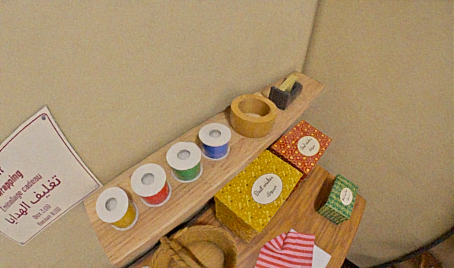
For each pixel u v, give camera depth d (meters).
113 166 0.293
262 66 0.485
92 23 0.143
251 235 0.515
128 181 0.303
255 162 0.617
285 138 0.705
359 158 0.729
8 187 0.112
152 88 0.275
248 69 0.444
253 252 0.598
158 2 0.189
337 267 0.508
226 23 0.301
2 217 0.095
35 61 0.106
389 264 0.659
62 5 0.095
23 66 0.094
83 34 0.142
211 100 0.408
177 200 0.285
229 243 0.542
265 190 0.539
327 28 0.552
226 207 0.511
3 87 0.077
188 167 0.281
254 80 0.497
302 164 0.613
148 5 0.182
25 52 0.088
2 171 0.099
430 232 0.372
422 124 0.383
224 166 0.339
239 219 0.492
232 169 0.335
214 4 0.254
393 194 0.608
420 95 0.352
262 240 0.633
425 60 0.270
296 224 0.676
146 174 0.270
